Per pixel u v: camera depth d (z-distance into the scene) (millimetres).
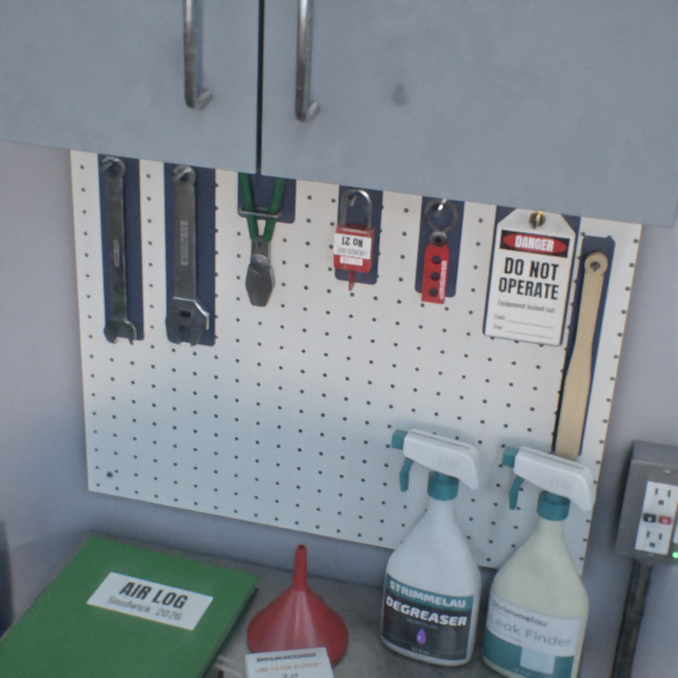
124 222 1288
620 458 1279
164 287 1310
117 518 1491
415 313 1247
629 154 839
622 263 1168
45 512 1517
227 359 1329
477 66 840
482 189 877
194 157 924
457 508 1336
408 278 1232
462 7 825
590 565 1346
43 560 1553
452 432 1296
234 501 1411
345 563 1432
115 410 1398
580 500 1190
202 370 1344
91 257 1317
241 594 1374
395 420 1308
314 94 878
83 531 1514
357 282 1249
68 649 1277
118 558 1423
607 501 1306
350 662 1310
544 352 1229
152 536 1489
